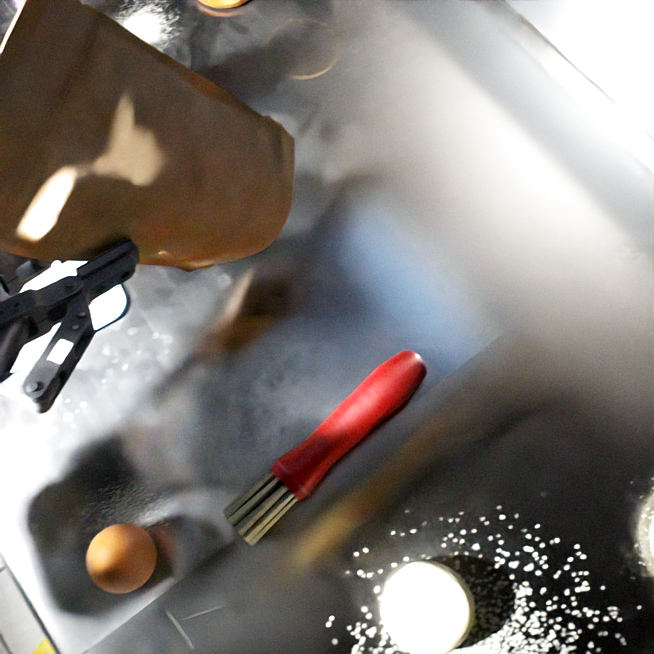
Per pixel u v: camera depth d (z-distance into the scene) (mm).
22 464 511
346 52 622
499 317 538
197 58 624
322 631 470
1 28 641
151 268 559
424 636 432
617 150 584
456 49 621
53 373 358
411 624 434
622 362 525
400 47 623
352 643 467
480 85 608
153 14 642
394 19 633
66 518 497
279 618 473
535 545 484
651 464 500
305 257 559
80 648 469
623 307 539
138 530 460
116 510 499
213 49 627
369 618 472
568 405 515
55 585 483
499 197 572
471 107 601
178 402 523
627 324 535
